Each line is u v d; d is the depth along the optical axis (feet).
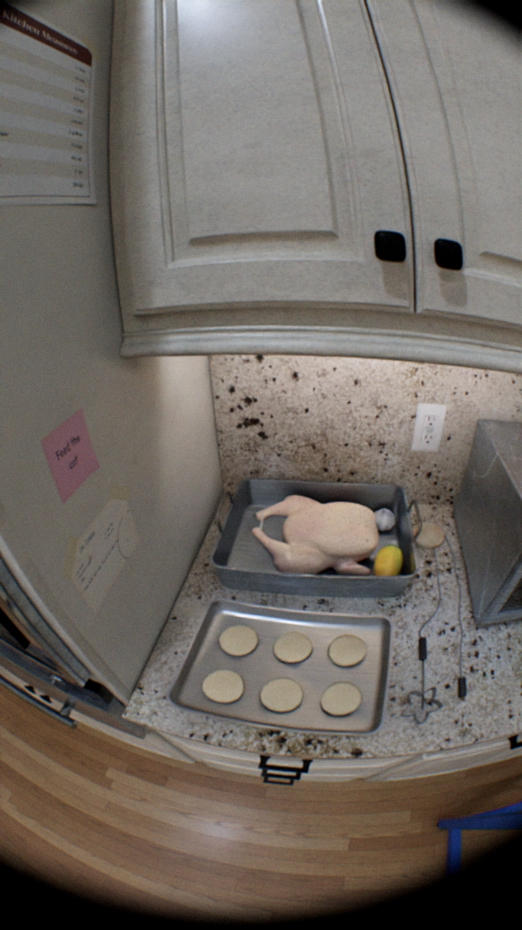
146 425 1.751
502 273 0.943
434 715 1.135
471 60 0.462
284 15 0.551
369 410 2.440
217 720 1.340
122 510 1.547
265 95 0.809
